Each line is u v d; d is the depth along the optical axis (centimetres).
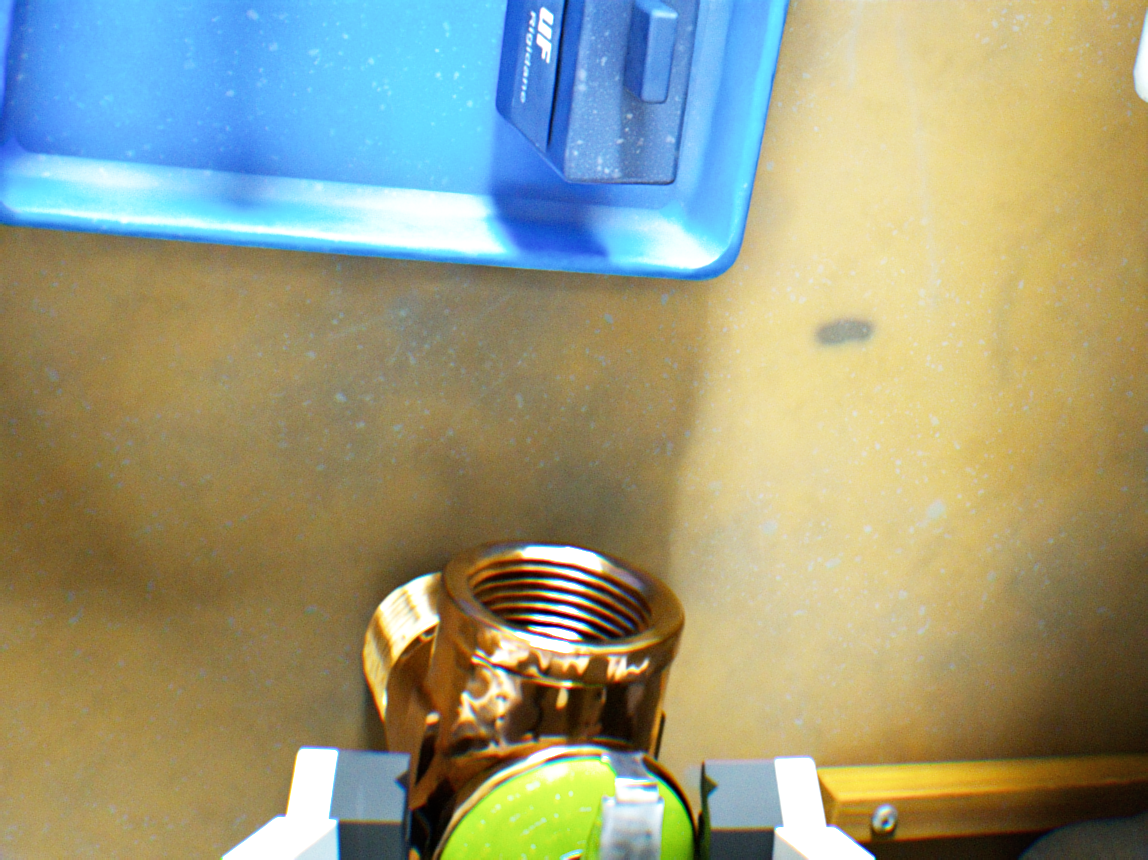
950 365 35.4
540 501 33.1
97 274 29.7
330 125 30.3
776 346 34.1
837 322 34.4
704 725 35.2
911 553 36.0
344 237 29.2
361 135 30.5
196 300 30.4
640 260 30.9
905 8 33.7
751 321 33.8
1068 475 36.9
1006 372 35.9
